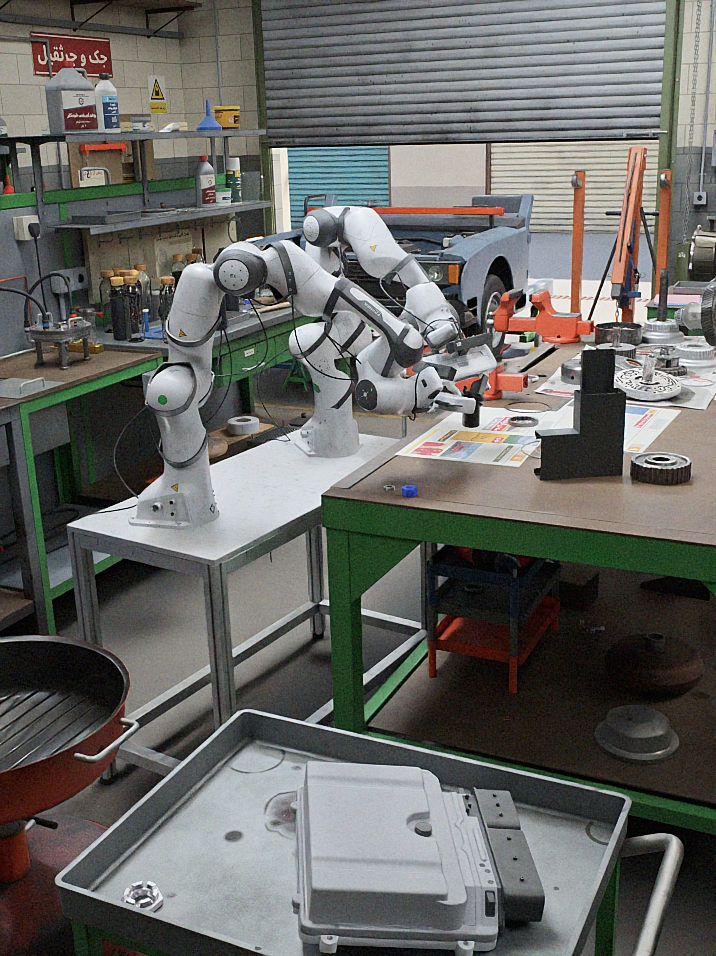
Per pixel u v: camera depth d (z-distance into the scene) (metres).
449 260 6.713
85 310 4.323
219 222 5.267
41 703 1.756
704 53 7.465
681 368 3.607
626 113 7.723
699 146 7.652
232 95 9.089
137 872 1.409
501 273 7.404
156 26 8.860
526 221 7.396
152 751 2.811
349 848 1.292
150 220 4.501
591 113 7.825
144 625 3.850
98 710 1.743
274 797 1.558
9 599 3.558
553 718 2.756
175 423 2.568
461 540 2.399
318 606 3.660
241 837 1.472
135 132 4.610
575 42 7.743
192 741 3.110
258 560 4.398
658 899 1.286
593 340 4.174
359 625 2.646
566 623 3.273
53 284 4.352
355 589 2.569
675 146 7.714
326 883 1.227
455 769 1.555
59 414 3.670
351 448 3.193
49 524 4.290
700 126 7.611
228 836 1.475
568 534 2.285
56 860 1.718
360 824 1.340
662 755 2.555
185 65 9.195
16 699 1.790
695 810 2.384
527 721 2.746
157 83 8.947
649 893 2.445
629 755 2.557
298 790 1.472
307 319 5.026
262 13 8.681
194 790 1.579
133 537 2.598
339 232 2.911
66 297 4.456
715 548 2.158
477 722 2.749
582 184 7.364
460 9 8.006
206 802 1.551
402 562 4.334
